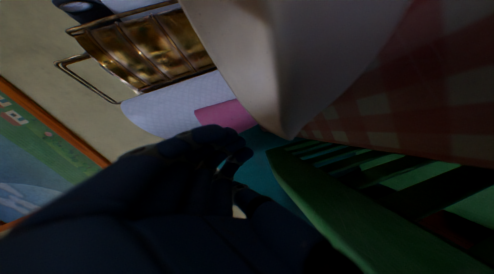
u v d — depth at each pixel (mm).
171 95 167
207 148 63
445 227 737
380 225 88
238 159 84
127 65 166
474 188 109
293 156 279
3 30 340
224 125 133
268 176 625
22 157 405
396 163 174
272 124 74
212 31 73
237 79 102
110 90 418
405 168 159
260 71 98
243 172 590
